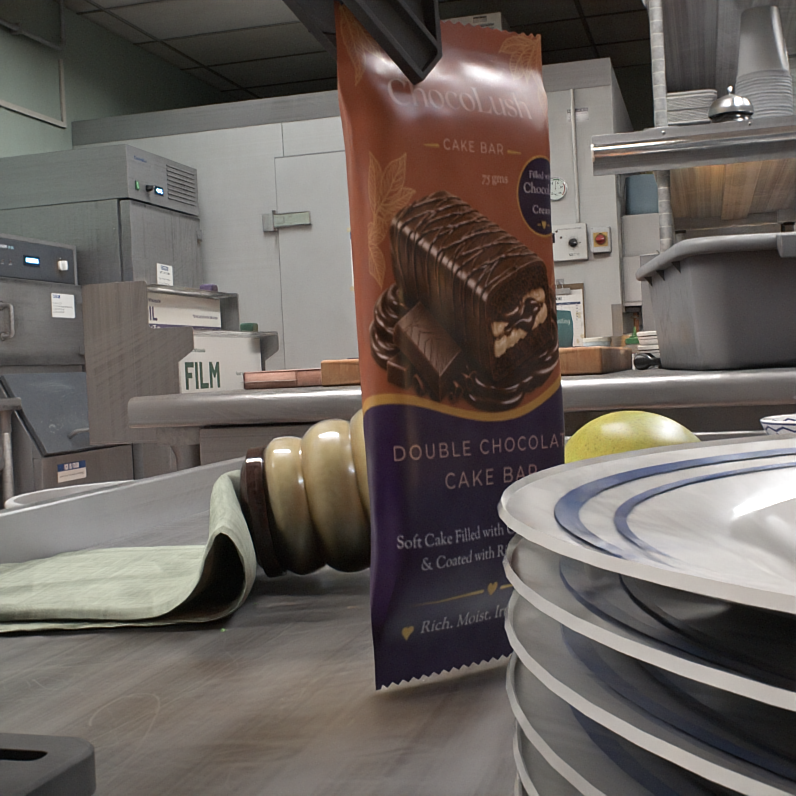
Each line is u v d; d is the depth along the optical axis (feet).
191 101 23.940
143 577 1.599
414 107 1.047
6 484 13.588
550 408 1.120
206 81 24.542
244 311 18.555
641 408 4.728
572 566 0.521
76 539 2.014
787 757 0.354
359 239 1.051
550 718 0.462
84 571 1.675
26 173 16.421
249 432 5.238
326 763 0.854
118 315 5.992
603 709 0.380
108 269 16.105
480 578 1.074
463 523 1.054
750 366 4.680
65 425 14.486
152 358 5.945
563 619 0.386
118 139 19.074
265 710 0.997
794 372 4.565
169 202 17.202
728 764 0.329
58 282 15.545
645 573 0.330
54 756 0.789
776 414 6.912
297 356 18.209
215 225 18.652
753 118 7.612
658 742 0.332
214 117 18.595
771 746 0.368
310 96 18.139
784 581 0.429
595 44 23.162
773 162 8.522
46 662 1.209
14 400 13.616
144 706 1.027
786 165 8.690
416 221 1.041
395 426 1.029
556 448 1.123
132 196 16.092
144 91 21.923
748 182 9.061
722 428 7.000
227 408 5.215
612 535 0.484
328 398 5.084
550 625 0.516
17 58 17.864
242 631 1.311
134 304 5.965
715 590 0.303
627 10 20.990
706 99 7.511
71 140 19.296
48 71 18.703
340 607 1.418
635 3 20.600
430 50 1.057
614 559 0.347
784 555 0.583
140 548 1.922
